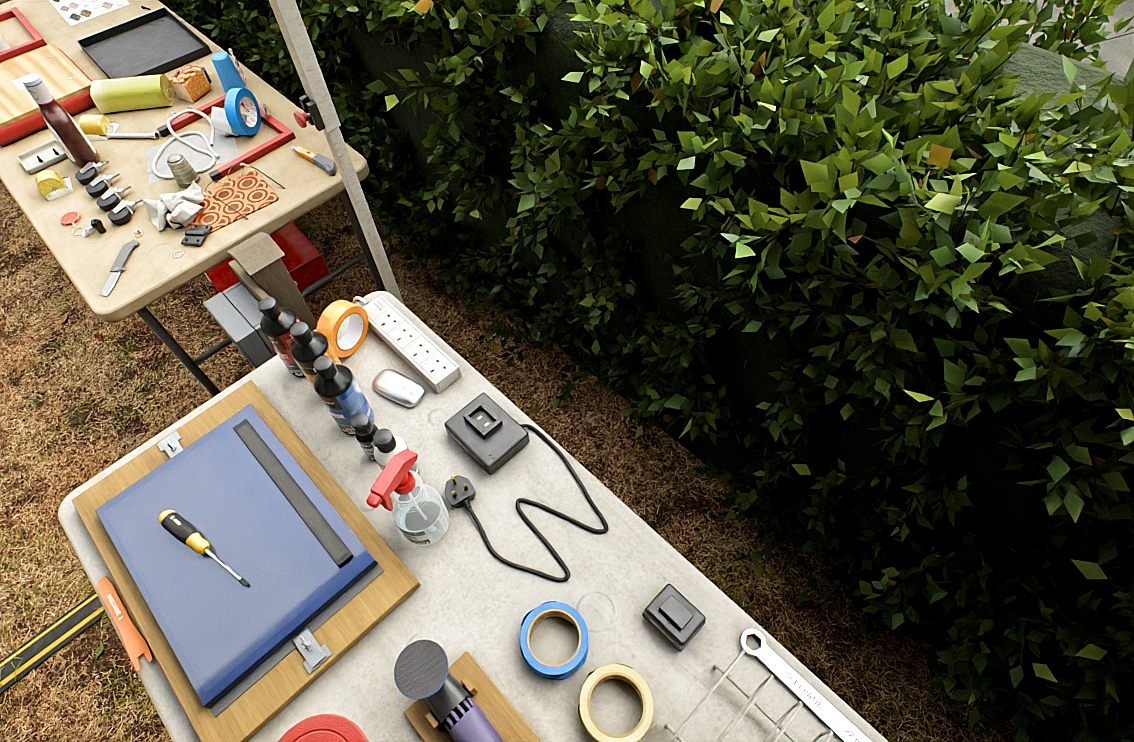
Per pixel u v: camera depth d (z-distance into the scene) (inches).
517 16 48.98
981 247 28.45
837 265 38.57
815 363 46.31
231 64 73.81
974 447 43.14
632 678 36.12
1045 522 42.50
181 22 83.95
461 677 37.46
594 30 45.05
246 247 56.52
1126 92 31.92
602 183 50.90
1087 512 37.27
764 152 41.76
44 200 65.79
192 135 71.04
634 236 57.37
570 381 80.64
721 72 39.14
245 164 65.38
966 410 41.78
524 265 76.12
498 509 43.85
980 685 49.55
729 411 57.03
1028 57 42.95
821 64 39.99
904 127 37.70
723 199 40.90
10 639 68.13
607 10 44.61
